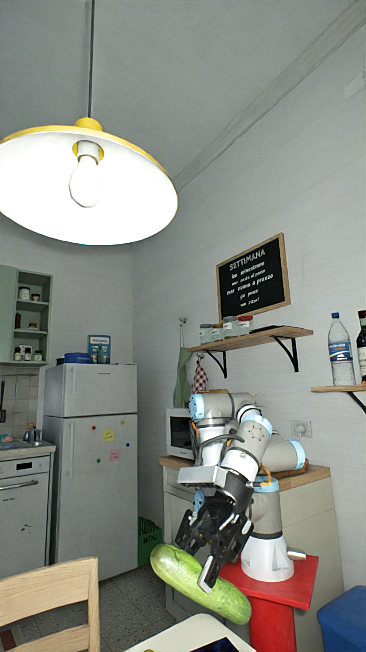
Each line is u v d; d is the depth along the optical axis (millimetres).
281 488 1284
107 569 2151
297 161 1814
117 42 1691
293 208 1806
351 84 1559
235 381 2046
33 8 1533
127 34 1656
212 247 2364
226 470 556
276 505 812
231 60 1802
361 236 1481
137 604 1933
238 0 1528
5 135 2260
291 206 1818
